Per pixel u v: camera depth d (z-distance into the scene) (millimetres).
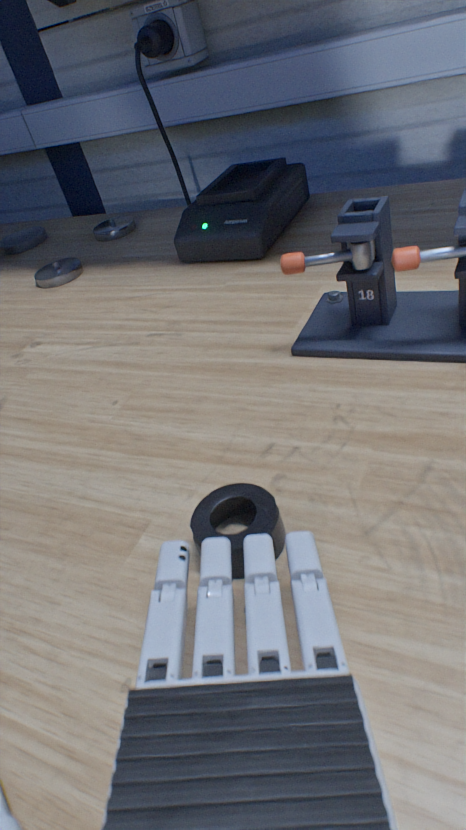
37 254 827
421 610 270
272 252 632
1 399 524
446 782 216
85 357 548
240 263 630
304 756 163
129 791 158
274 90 735
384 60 666
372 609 277
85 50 848
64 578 339
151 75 831
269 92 739
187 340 525
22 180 1052
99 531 362
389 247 430
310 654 208
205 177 897
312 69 702
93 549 352
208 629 223
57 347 579
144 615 306
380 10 671
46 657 300
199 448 402
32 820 241
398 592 280
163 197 951
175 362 500
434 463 339
